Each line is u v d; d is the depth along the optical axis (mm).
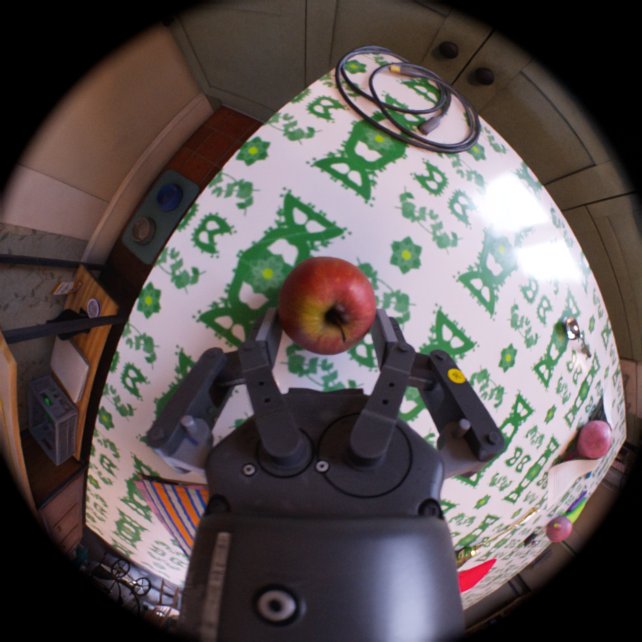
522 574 903
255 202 166
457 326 187
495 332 190
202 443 75
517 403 203
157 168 798
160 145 708
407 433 73
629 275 215
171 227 870
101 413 179
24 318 486
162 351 176
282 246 172
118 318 652
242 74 480
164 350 176
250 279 173
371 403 78
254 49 352
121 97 374
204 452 72
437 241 177
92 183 539
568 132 157
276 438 65
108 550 1136
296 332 125
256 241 170
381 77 153
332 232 173
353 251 175
